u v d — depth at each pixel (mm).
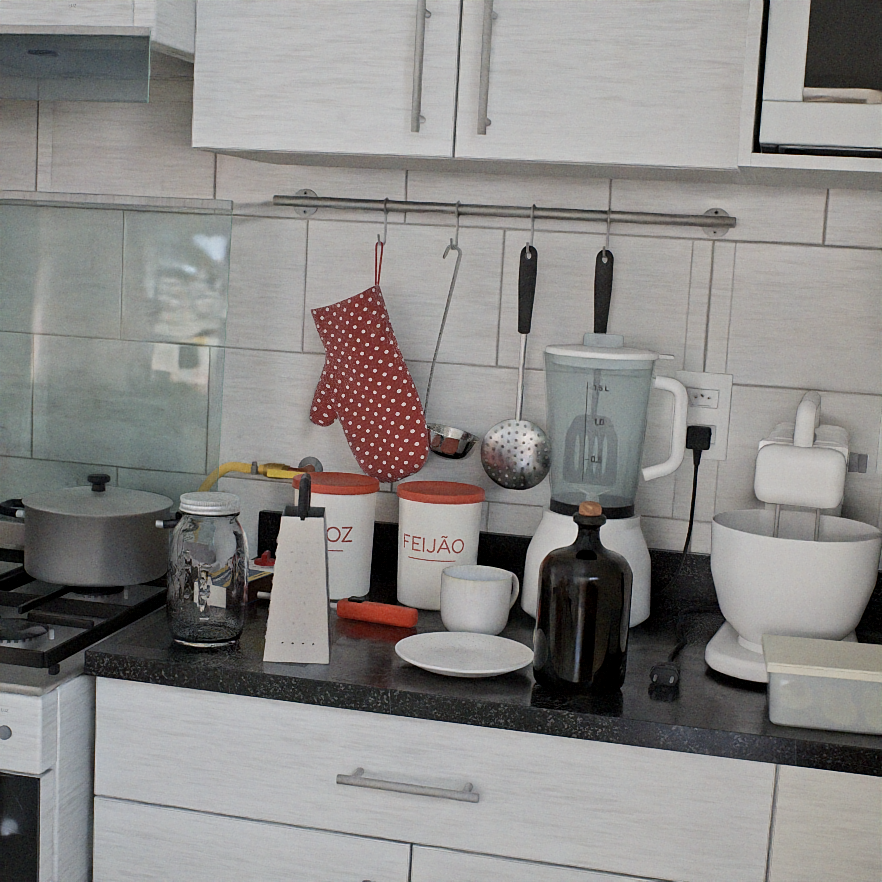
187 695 1734
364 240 2206
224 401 2290
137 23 1775
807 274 2061
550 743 1636
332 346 2133
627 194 2106
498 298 2169
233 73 1877
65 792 1752
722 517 1840
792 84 1663
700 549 2143
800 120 1666
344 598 1946
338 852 1713
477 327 2181
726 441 2106
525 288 2071
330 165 2164
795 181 1910
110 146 2283
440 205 2103
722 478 2123
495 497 2206
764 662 1720
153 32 1772
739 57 1729
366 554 2047
